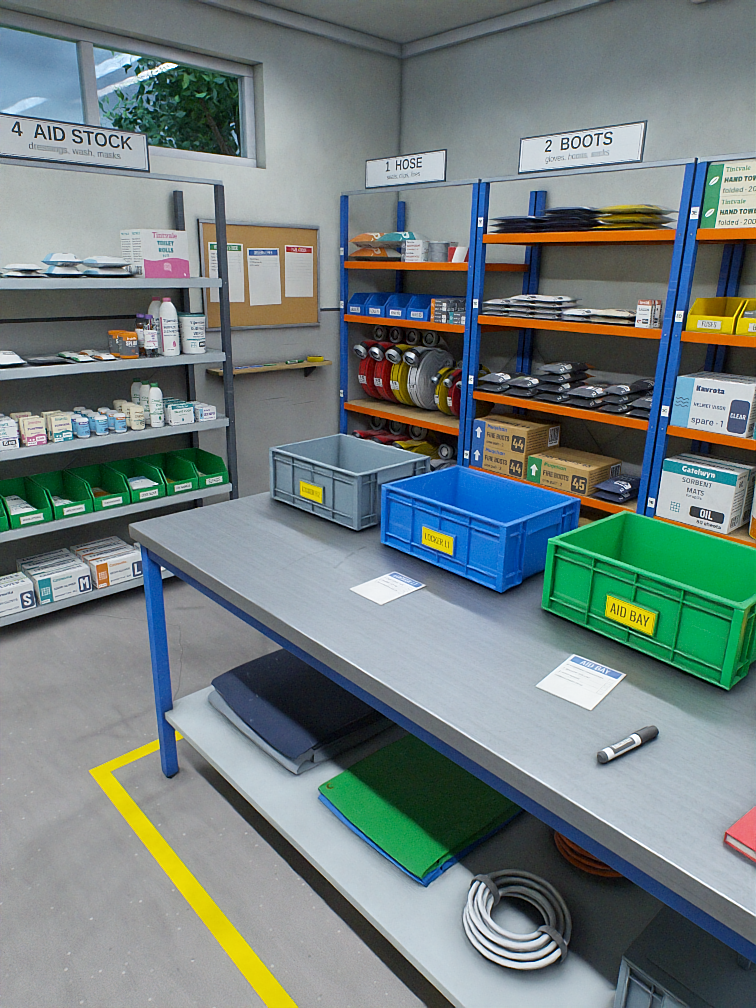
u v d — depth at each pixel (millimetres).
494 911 1507
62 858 1931
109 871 1892
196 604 3381
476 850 1664
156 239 3021
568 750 1081
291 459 2085
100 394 3448
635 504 3166
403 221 4390
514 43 3623
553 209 3121
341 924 1751
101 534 3629
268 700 2085
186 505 3927
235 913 1776
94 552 3342
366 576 1675
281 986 1598
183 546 1834
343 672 1333
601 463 3352
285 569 1706
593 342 3633
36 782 2211
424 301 3942
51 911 1773
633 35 3182
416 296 3892
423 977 1624
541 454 3496
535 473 3456
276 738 1941
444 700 1200
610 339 3560
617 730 1129
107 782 2215
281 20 3561
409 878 1585
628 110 3266
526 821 1754
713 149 3033
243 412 4031
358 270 4345
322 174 4001
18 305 3106
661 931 1270
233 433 3506
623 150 2806
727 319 2660
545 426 3543
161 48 3332
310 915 1774
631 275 3414
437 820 1705
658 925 1282
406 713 1215
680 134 3120
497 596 1584
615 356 3558
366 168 3868
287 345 4123
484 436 3647
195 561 1743
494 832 1712
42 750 2356
